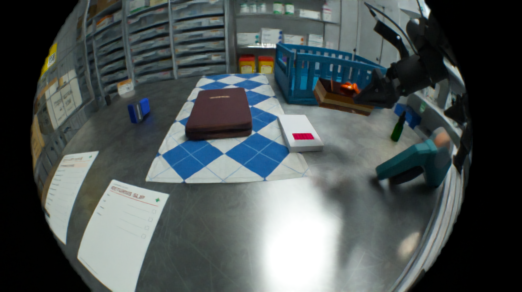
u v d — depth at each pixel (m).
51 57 0.206
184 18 1.636
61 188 0.209
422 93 1.065
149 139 0.383
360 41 2.129
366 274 0.137
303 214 0.234
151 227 0.204
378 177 0.260
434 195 0.203
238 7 1.881
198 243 0.196
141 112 0.450
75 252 0.107
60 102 0.416
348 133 0.402
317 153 0.343
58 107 0.404
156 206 0.236
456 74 0.353
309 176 0.294
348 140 0.378
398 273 0.113
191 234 0.206
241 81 0.705
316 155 0.338
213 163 0.321
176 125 0.431
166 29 1.745
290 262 0.175
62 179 0.232
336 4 1.811
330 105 0.280
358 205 0.235
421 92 1.076
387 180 0.269
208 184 0.281
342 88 0.274
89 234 0.158
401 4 0.909
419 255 0.100
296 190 0.271
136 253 0.164
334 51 0.677
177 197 0.256
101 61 1.614
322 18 1.712
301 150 0.344
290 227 0.218
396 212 0.206
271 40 1.810
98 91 1.862
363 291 0.116
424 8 0.480
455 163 0.202
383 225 0.194
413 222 0.177
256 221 0.228
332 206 0.240
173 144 0.366
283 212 0.239
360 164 0.311
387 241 0.169
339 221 0.217
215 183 0.284
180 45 1.927
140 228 0.199
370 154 0.335
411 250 0.135
